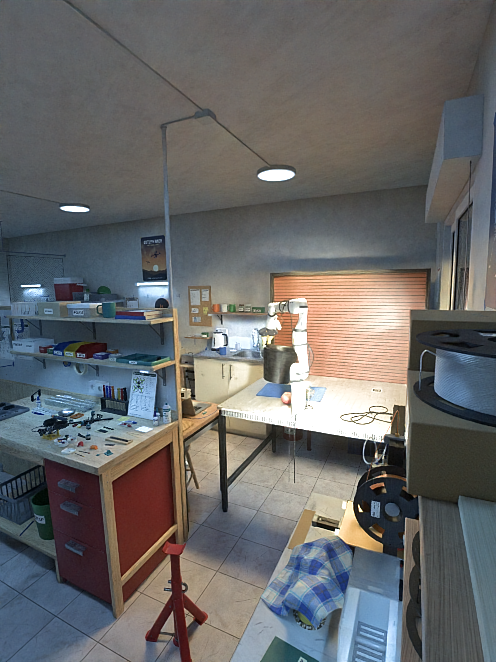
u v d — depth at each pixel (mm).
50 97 1591
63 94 1571
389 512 873
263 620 946
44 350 2333
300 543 1238
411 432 321
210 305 4338
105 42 1236
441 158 1352
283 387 2831
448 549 258
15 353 2429
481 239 1208
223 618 1700
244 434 3838
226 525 2392
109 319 1983
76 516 1730
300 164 2614
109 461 1622
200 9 1095
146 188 3183
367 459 3261
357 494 916
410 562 643
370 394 2621
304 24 1170
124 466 1720
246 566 2030
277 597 1016
